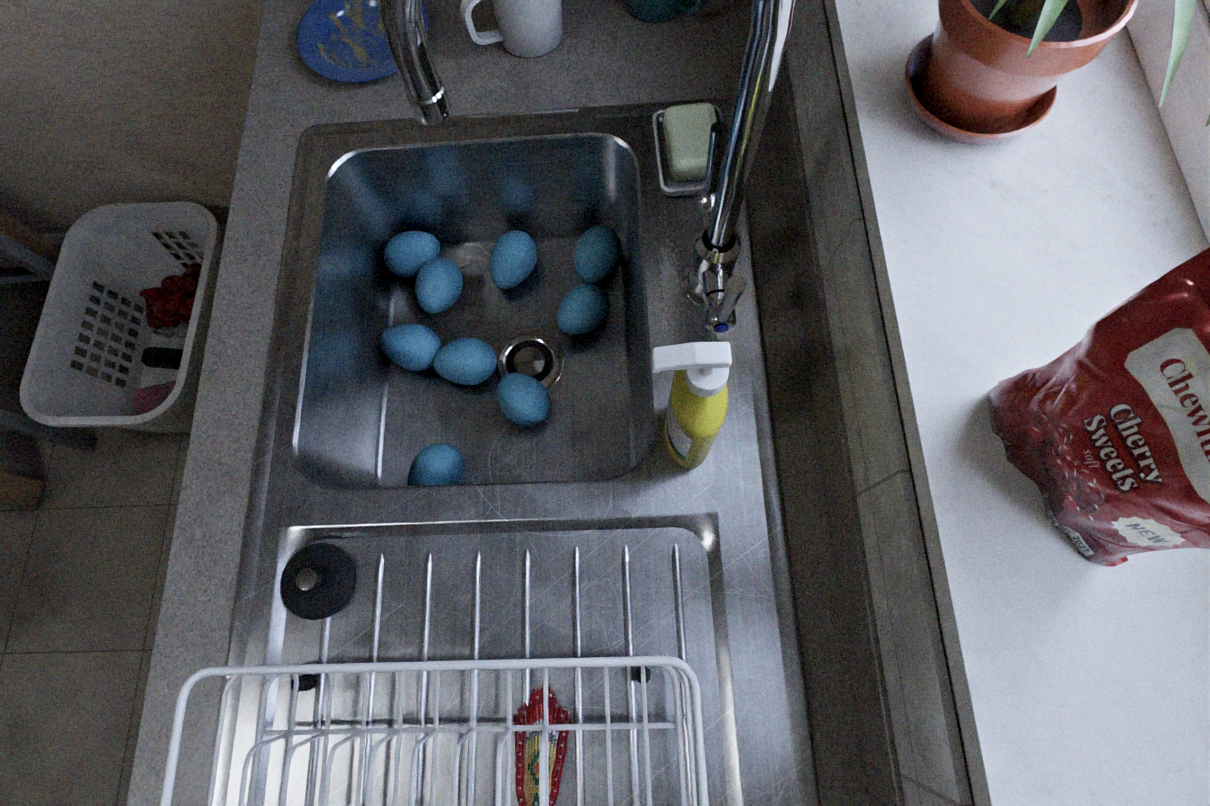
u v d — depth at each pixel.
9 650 1.484
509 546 0.593
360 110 0.757
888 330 0.469
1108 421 0.334
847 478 0.531
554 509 0.594
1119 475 0.333
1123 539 0.358
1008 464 0.418
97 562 1.536
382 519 0.601
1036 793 0.360
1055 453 0.369
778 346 0.634
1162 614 0.385
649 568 0.579
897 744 0.464
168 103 1.291
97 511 1.576
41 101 1.278
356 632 0.577
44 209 1.600
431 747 0.544
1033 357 0.439
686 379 0.467
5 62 1.189
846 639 0.548
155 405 1.624
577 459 0.796
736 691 0.538
